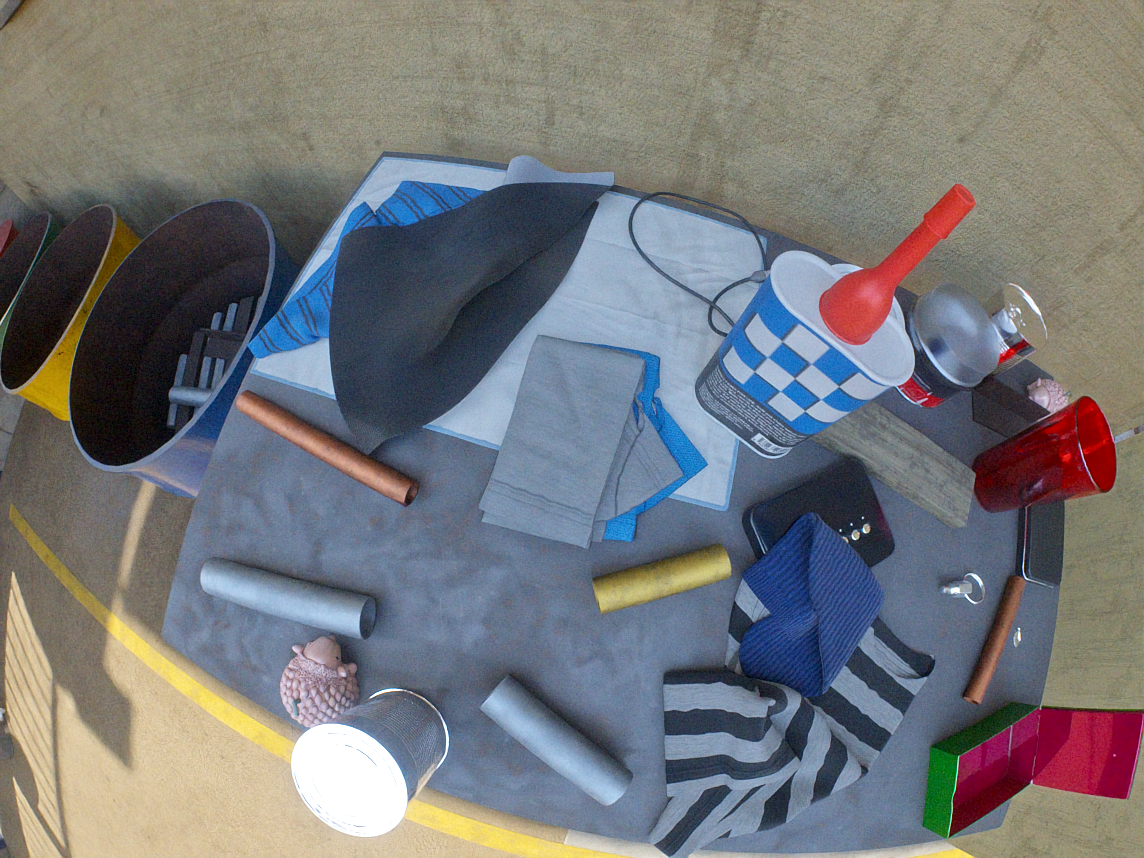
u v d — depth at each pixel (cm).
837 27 25.3
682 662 33.7
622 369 37.7
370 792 20.8
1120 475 49.0
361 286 39.7
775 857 77.1
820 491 35.3
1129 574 41.4
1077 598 53.5
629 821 29.9
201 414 44.2
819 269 24.2
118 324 55.4
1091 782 17.1
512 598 34.7
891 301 20.1
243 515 35.4
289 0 30.1
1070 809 31.6
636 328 41.0
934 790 28.5
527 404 37.1
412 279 39.8
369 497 36.4
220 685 83.8
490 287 41.4
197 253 62.4
